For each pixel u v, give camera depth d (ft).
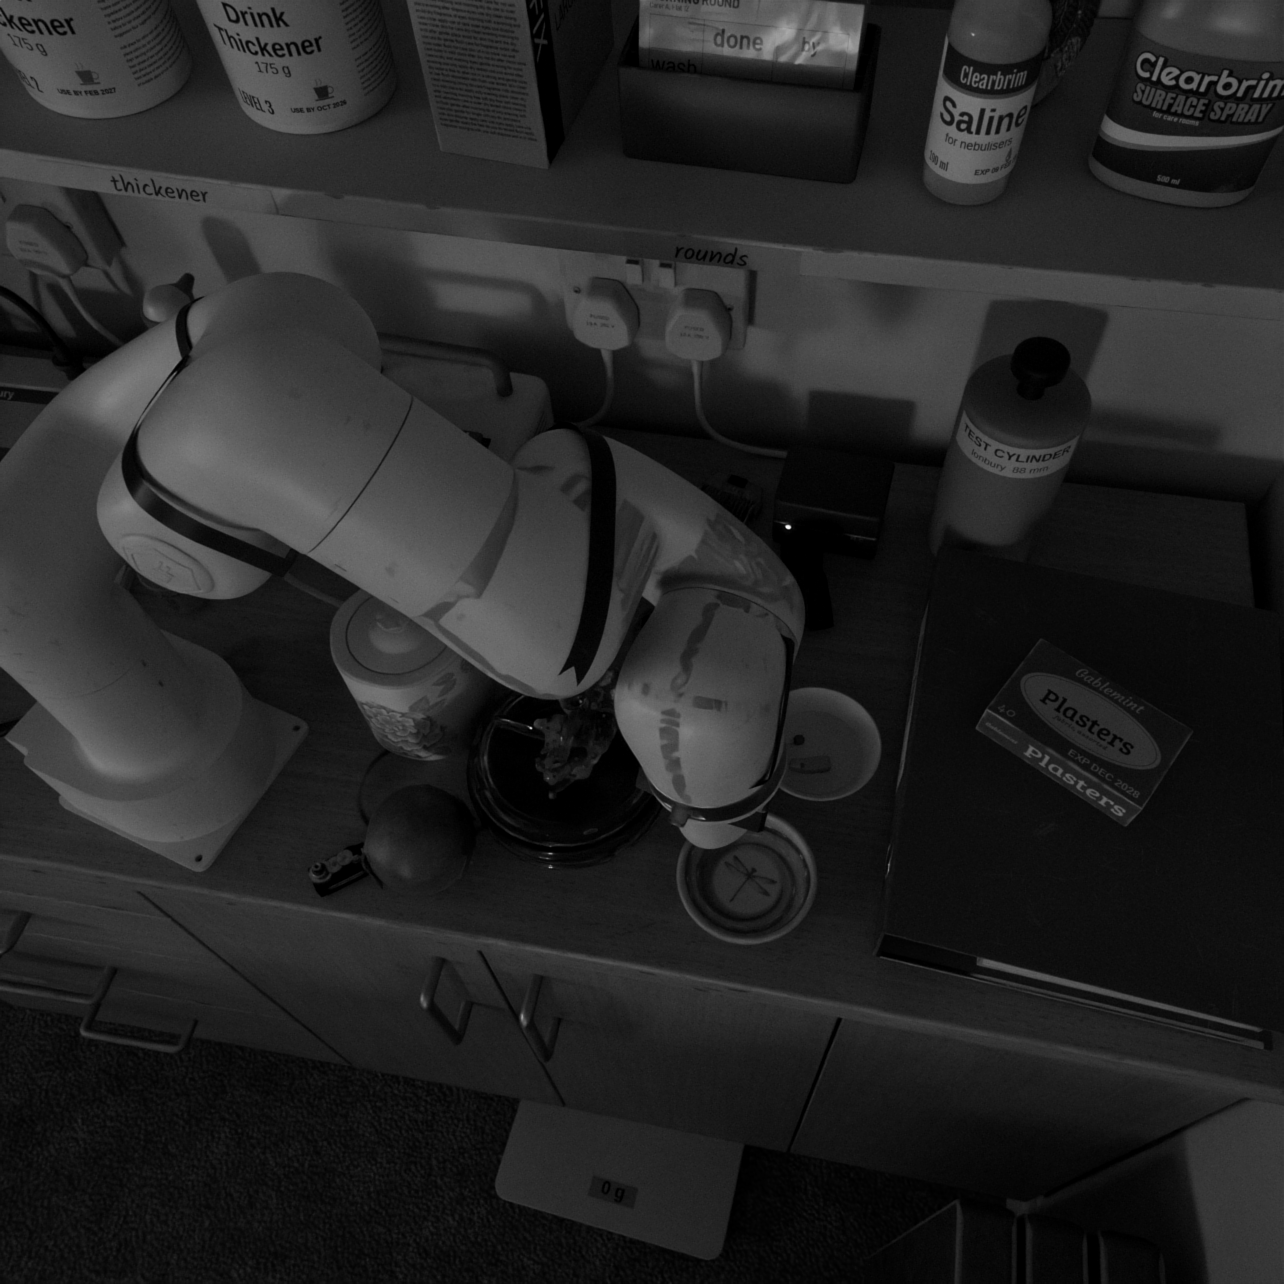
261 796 2.717
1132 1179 3.452
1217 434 3.038
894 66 2.120
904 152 1.984
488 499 1.484
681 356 2.904
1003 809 2.487
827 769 2.685
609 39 2.139
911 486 3.192
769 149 1.916
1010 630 2.735
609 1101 4.251
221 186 1.986
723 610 1.725
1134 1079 2.654
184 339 1.901
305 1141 4.938
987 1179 4.112
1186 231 1.853
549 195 1.945
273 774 2.731
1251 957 2.330
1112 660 2.697
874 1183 4.797
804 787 2.681
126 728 2.349
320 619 2.992
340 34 1.928
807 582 2.914
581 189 1.952
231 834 2.659
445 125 1.963
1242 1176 2.732
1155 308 1.837
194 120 2.072
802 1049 3.021
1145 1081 2.649
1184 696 2.650
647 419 3.390
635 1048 3.402
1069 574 2.828
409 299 3.170
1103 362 2.904
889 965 2.468
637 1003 2.945
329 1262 4.693
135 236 3.176
